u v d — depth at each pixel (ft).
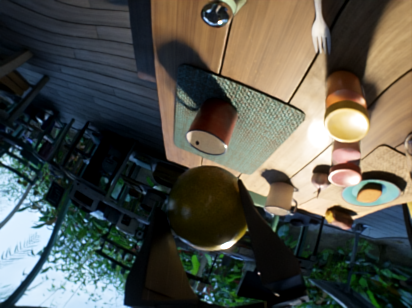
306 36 0.807
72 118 9.738
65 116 9.971
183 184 0.529
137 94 6.084
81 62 5.419
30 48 5.475
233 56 1.080
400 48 0.647
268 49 0.962
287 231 13.173
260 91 1.232
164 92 1.554
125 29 3.958
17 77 5.765
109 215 7.831
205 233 0.477
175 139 2.118
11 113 5.815
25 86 6.141
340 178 1.162
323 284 8.181
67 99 8.027
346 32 0.686
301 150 1.572
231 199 0.495
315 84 1.024
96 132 9.011
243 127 1.575
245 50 1.019
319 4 0.626
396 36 0.623
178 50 1.161
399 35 0.619
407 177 1.243
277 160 1.820
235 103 1.383
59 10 3.780
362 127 0.763
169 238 0.549
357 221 8.553
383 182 1.366
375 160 1.263
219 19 0.628
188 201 0.492
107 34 4.191
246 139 1.694
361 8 0.592
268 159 1.859
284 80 1.092
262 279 0.309
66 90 7.323
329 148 1.417
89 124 9.559
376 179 1.355
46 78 6.741
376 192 1.476
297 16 0.737
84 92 6.983
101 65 5.319
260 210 8.769
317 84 1.018
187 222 0.484
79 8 3.588
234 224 0.489
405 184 1.320
